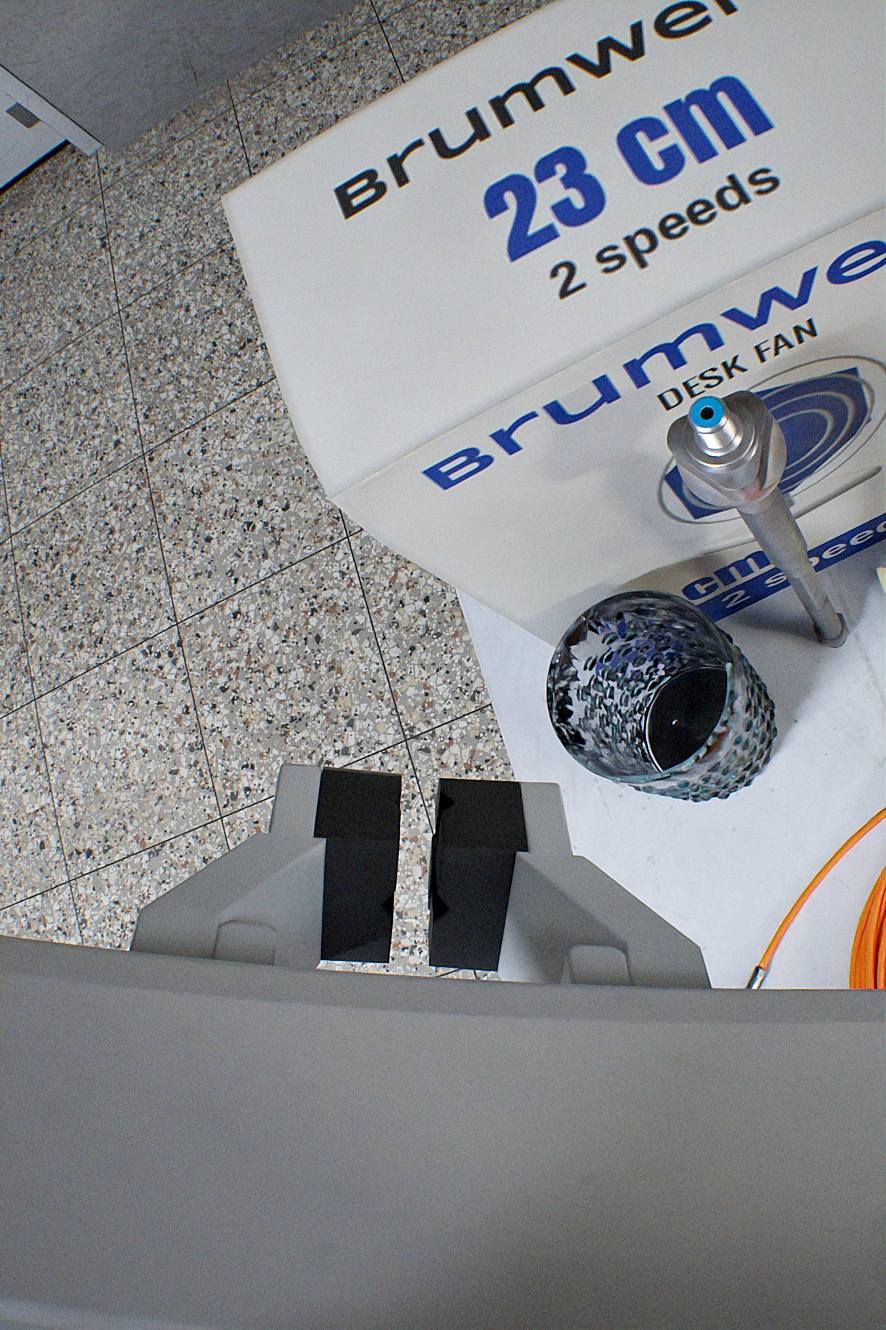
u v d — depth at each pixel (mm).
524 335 368
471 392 371
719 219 349
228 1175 77
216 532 1735
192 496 1767
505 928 136
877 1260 75
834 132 340
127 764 1720
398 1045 90
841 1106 89
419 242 390
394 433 379
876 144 333
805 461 480
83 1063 83
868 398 444
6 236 2101
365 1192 77
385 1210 76
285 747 1619
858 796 590
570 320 363
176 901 114
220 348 1806
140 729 1722
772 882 599
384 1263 72
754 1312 71
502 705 675
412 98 406
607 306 360
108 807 1720
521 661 676
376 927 136
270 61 1916
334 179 411
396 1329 67
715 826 616
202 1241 71
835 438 469
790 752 608
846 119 339
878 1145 85
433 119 400
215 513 1743
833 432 463
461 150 392
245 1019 90
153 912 112
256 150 1875
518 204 378
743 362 389
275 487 1709
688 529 504
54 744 1785
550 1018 95
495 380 368
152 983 93
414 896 1505
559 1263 73
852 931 578
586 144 373
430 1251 73
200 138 1938
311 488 1684
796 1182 81
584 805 646
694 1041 94
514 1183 79
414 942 1493
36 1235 69
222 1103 82
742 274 343
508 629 682
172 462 1797
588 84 378
